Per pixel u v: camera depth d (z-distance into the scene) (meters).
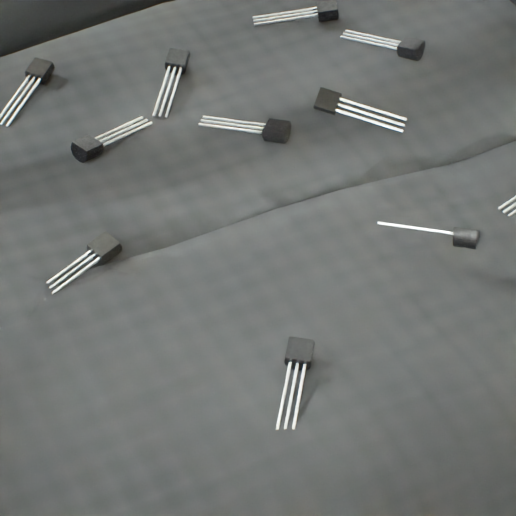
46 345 0.248
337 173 0.285
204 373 0.245
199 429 0.236
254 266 0.264
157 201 0.277
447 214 0.282
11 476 0.228
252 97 0.302
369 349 0.251
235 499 0.225
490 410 0.244
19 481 0.227
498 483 0.237
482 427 0.241
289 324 0.254
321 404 0.240
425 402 0.242
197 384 0.243
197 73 0.308
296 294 0.260
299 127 0.296
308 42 0.317
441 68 0.312
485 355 0.253
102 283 0.259
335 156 0.289
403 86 0.307
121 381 0.243
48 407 0.239
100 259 0.261
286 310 0.256
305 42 0.317
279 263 0.265
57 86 0.301
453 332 0.257
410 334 0.255
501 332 0.259
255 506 0.225
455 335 0.256
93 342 0.249
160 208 0.275
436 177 0.289
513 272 0.274
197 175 0.283
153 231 0.270
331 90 0.296
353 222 0.275
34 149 0.287
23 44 0.277
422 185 0.287
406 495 0.231
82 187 0.278
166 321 0.253
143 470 0.229
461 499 0.234
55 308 0.254
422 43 0.310
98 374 0.244
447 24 0.323
